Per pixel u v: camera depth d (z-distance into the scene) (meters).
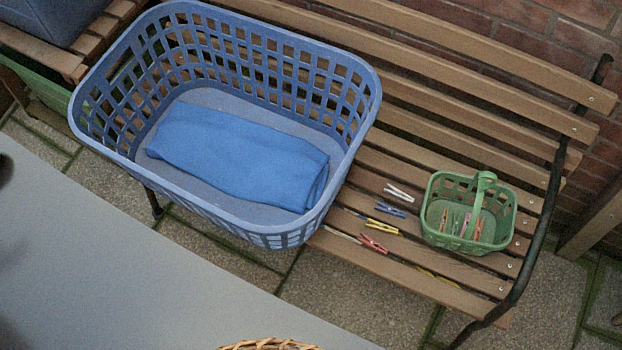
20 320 0.653
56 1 1.075
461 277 1.044
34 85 1.577
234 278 0.694
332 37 1.090
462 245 1.017
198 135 1.201
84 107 1.350
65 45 1.194
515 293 0.852
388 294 1.457
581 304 1.398
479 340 1.368
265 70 1.169
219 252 1.540
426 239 1.076
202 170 1.173
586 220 1.285
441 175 1.060
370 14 0.999
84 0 1.172
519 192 1.142
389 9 0.969
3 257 0.708
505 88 0.965
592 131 0.917
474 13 1.018
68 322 0.656
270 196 1.139
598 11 0.840
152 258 0.710
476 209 0.927
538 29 0.961
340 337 0.647
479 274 1.045
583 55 0.948
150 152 1.196
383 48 1.044
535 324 1.379
